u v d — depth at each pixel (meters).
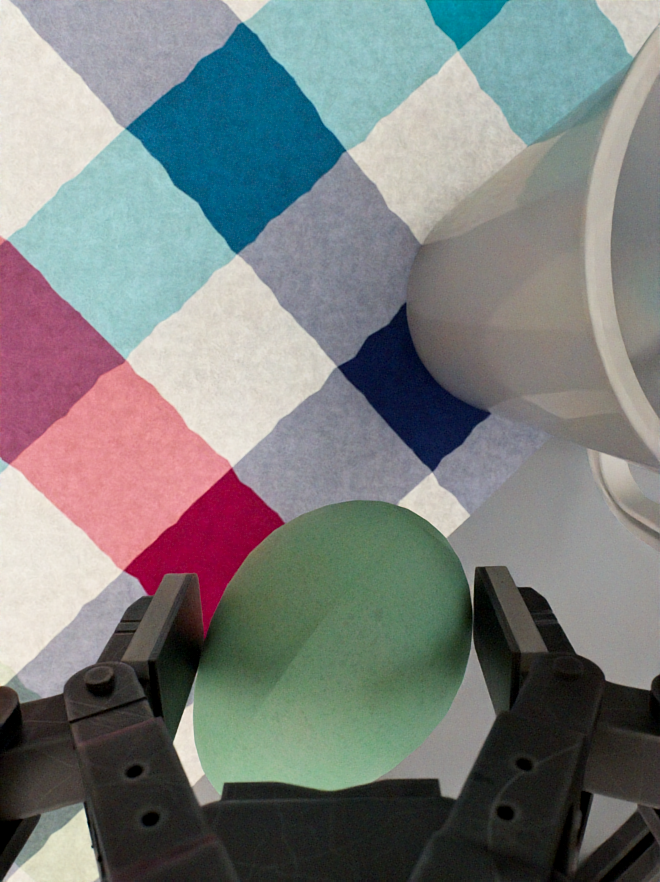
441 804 0.094
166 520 0.285
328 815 0.092
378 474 0.297
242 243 0.274
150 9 0.259
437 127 0.283
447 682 0.147
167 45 0.261
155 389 0.277
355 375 0.289
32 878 0.295
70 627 0.284
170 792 0.089
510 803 0.086
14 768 0.113
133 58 0.259
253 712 0.141
